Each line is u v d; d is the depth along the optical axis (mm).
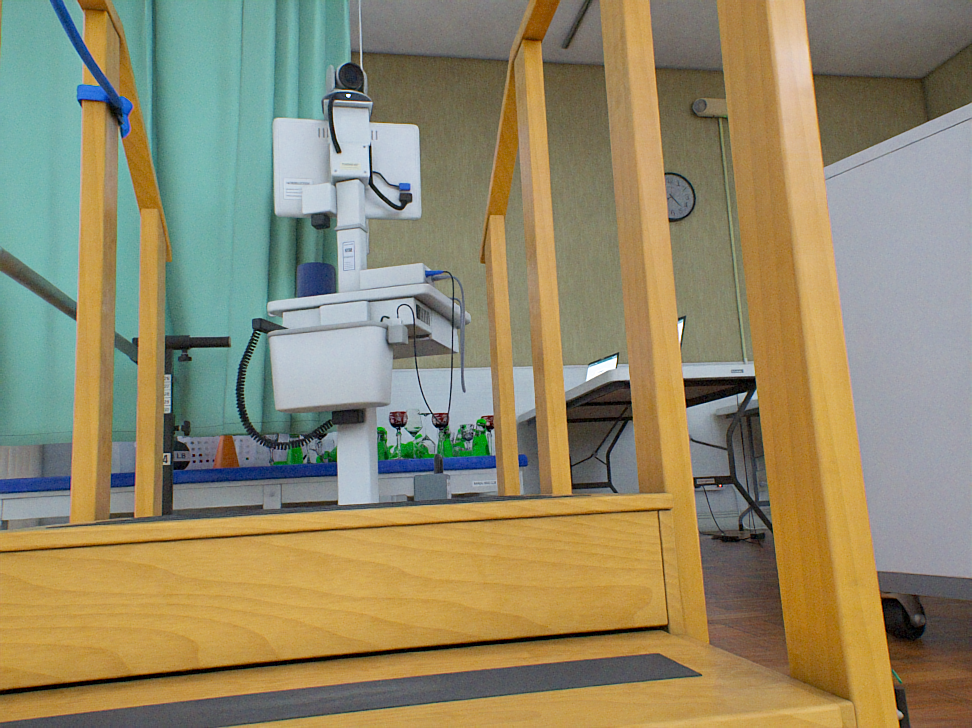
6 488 2963
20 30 2777
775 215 689
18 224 2711
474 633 845
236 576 811
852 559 624
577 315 4814
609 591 880
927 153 1419
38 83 2783
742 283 5061
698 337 4939
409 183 2393
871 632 616
